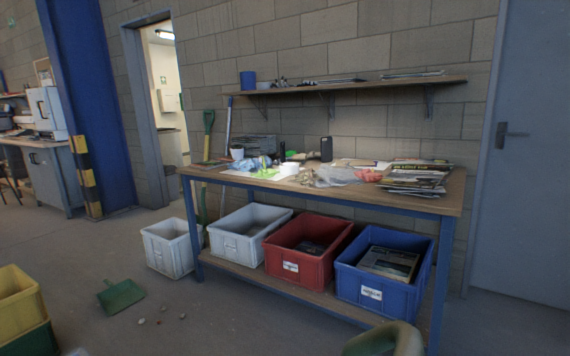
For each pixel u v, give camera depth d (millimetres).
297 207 2263
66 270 2252
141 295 1905
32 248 2639
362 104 1784
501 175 1621
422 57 1546
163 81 6466
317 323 1610
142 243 2643
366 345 340
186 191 1838
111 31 3031
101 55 3174
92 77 3122
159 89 6294
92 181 3140
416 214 1086
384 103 1711
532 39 1414
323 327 1579
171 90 6489
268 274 1695
